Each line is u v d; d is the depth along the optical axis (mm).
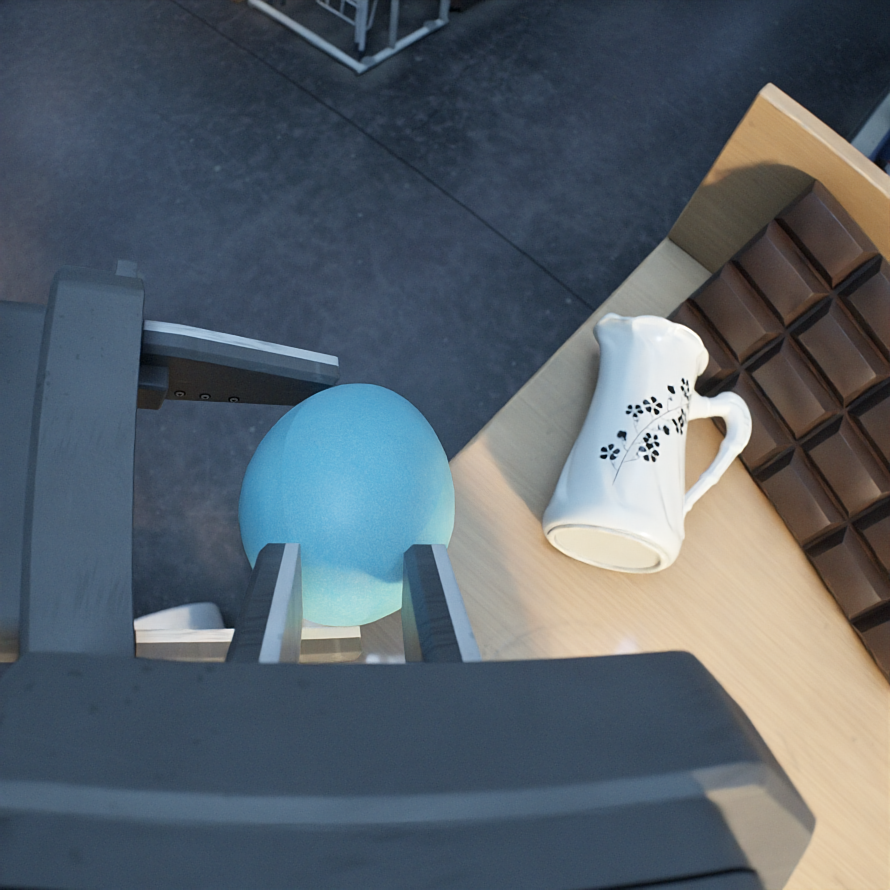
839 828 330
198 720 71
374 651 343
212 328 1334
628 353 355
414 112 1581
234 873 55
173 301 1346
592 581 367
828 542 365
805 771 340
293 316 1360
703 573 374
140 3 1657
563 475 341
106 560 134
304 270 1398
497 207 1503
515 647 351
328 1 1709
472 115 1596
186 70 1573
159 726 69
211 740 68
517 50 1702
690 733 73
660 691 80
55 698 71
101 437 143
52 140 1465
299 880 56
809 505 364
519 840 62
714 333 389
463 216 1484
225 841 59
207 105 1536
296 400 209
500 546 368
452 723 74
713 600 369
